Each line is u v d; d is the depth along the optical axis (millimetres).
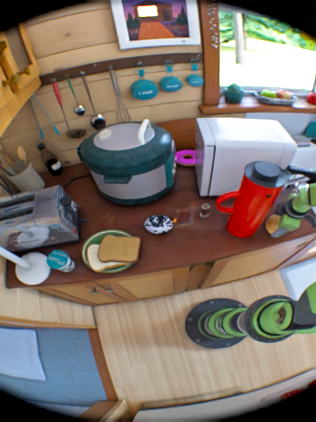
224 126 619
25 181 814
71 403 878
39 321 745
